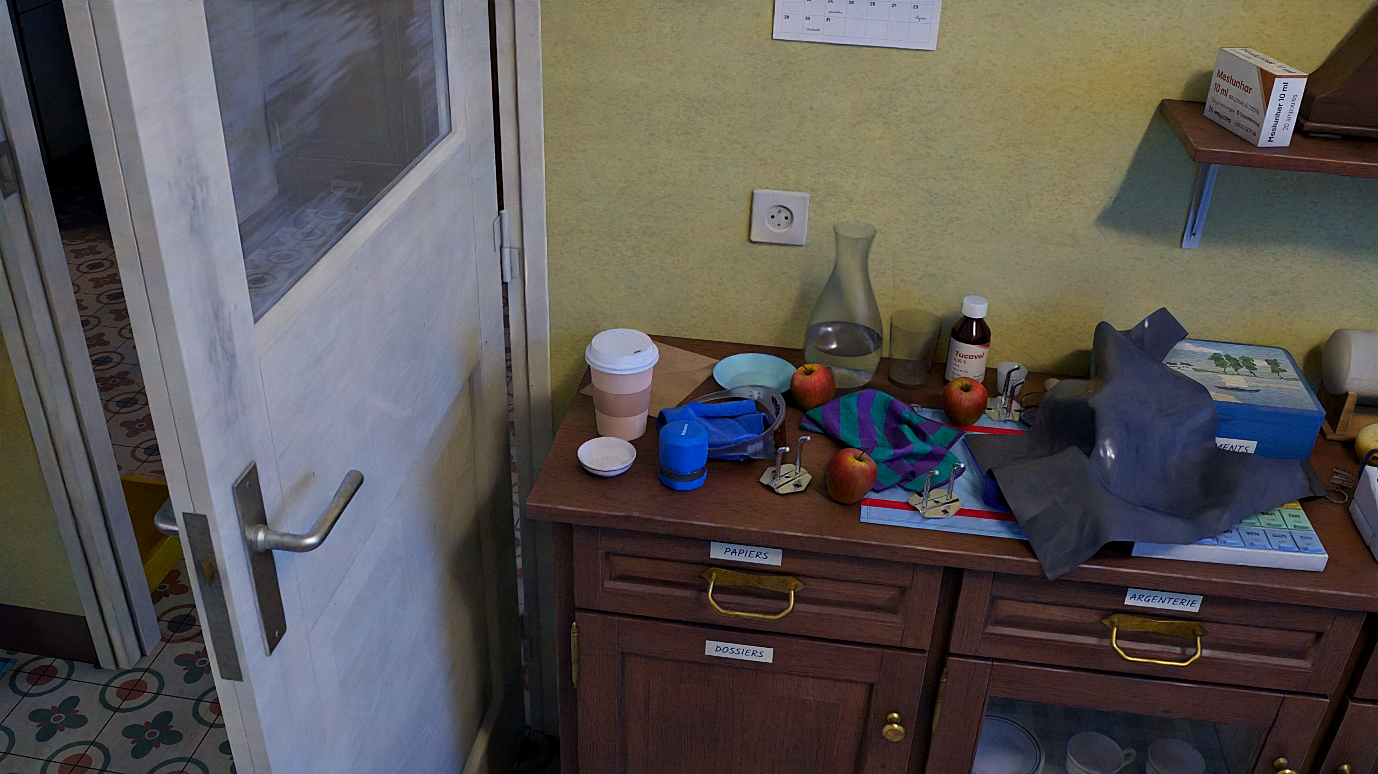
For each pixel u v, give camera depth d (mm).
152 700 2281
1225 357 1553
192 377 923
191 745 2187
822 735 1547
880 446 1503
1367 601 1297
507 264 1756
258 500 1048
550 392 1862
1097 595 1371
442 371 1540
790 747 1566
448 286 1529
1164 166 1551
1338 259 1575
